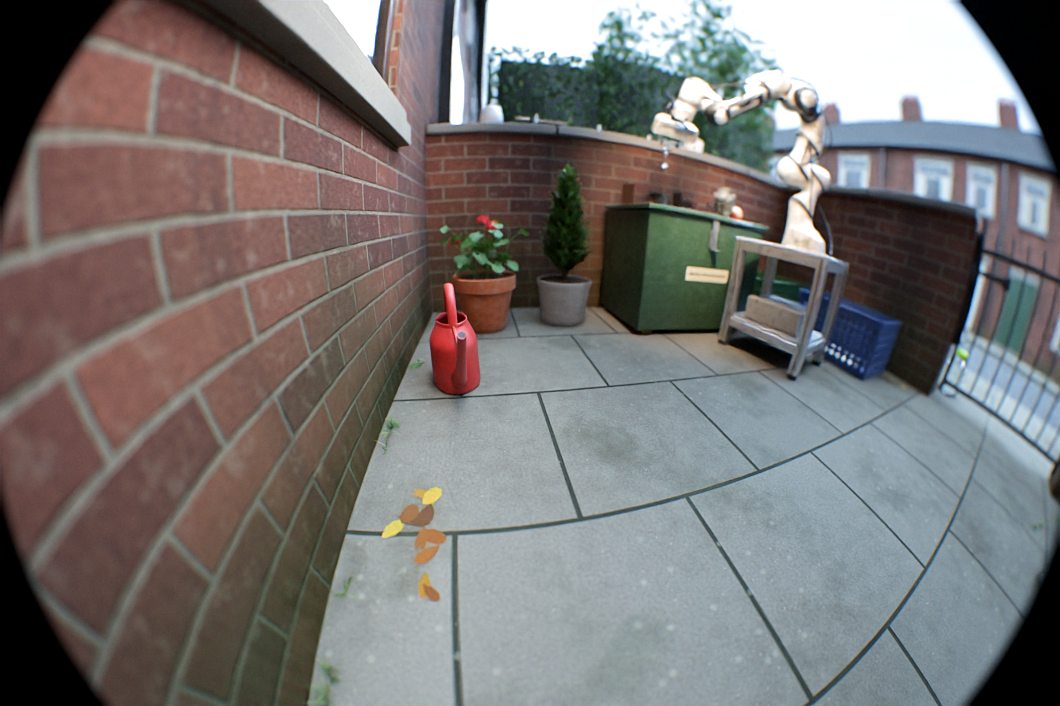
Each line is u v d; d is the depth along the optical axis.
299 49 0.203
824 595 0.281
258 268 0.274
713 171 1.516
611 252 1.529
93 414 0.066
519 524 0.497
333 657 0.240
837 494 0.466
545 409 0.827
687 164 1.483
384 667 0.248
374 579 0.370
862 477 0.488
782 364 1.106
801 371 1.044
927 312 0.763
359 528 0.452
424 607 0.342
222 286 0.214
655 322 1.330
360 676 0.228
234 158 0.193
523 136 1.318
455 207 1.425
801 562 0.353
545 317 1.462
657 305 1.295
